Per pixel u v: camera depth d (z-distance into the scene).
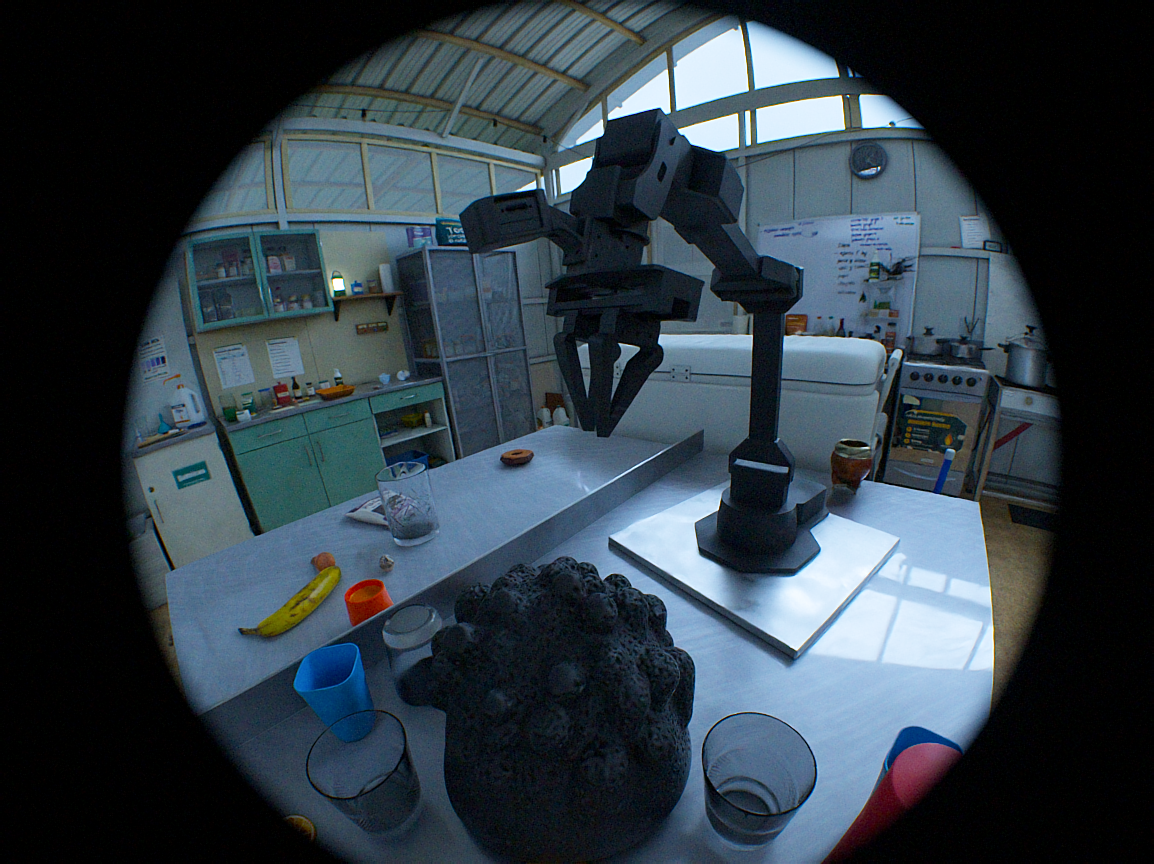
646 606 0.345
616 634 0.324
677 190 0.292
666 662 0.312
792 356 1.008
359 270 3.023
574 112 3.757
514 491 1.020
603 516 0.869
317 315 2.862
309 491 2.598
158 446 1.887
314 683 0.408
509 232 0.229
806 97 2.536
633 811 0.292
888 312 2.617
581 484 1.033
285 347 2.739
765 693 0.447
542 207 0.232
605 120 3.637
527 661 0.300
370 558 0.770
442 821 0.335
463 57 2.802
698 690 0.461
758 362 0.599
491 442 3.987
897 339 2.750
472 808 0.301
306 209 2.640
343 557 0.777
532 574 0.394
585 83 3.565
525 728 0.267
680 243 3.644
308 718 0.437
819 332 3.086
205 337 2.330
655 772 0.298
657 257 3.823
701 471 1.060
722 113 2.949
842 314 2.936
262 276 2.307
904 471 2.567
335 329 2.984
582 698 0.285
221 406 2.490
